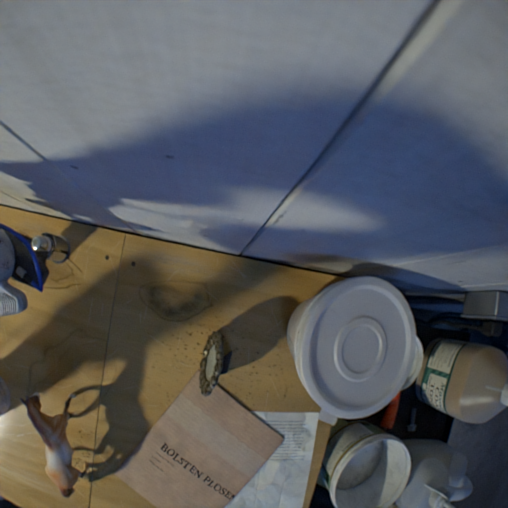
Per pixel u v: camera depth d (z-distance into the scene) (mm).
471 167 129
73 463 616
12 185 430
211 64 113
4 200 617
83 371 643
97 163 259
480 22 58
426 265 385
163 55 113
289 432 624
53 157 263
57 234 677
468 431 1418
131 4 88
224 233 460
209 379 579
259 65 108
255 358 645
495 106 85
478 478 1366
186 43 104
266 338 650
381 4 68
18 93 155
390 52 83
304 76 108
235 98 133
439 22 67
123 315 657
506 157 109
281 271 666
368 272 558
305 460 615
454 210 186
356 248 378
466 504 1343
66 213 607
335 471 572
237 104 137
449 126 108
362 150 151
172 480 608
